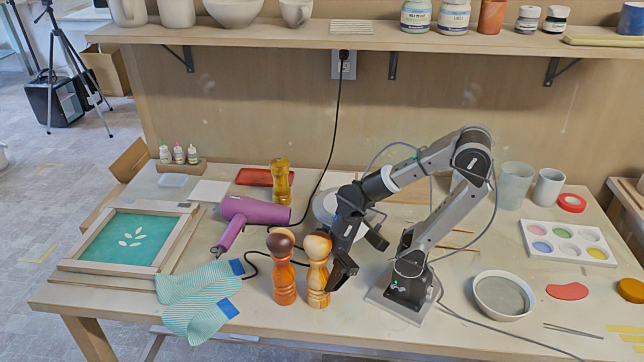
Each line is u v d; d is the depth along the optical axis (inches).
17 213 95.70
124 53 50.03
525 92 46.69
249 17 40.21
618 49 35.45
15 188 104.01
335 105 50.54
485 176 27.13
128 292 38.73
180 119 54.43
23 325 70.44
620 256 42.00
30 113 140.47
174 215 46.43
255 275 40.20
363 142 53.01
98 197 100.62
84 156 116.64
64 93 132.04
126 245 42.79
